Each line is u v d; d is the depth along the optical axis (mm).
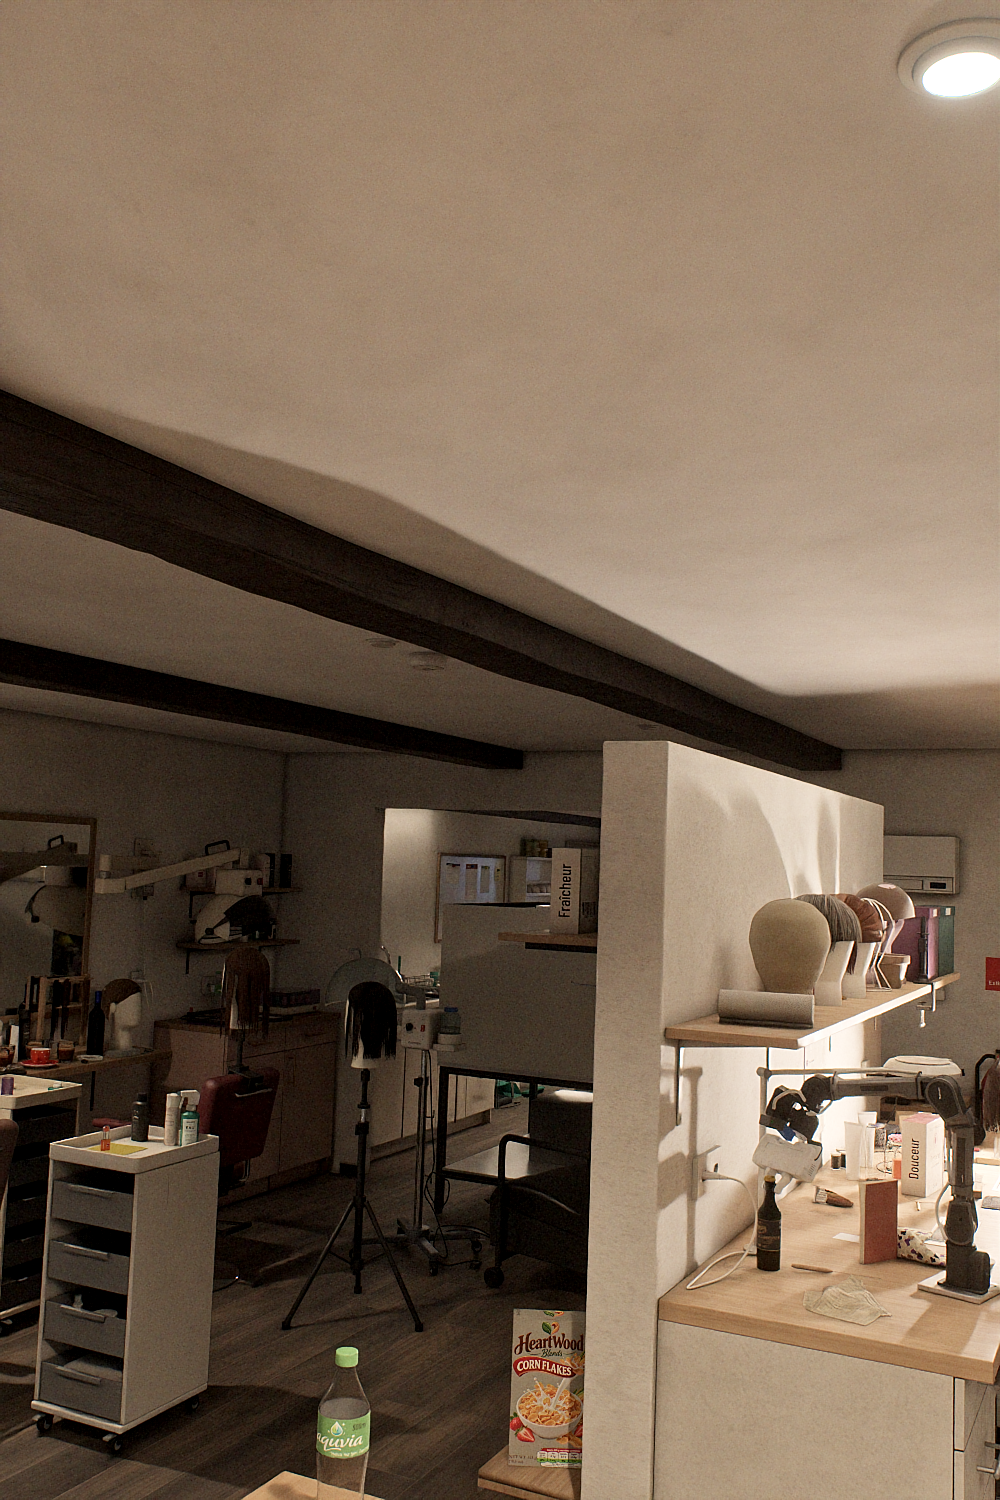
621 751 2853
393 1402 4372
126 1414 3925
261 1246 6066
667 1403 2693
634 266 1383
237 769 7550
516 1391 2982
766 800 3504
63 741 6353
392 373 1712
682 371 1669
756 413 1811
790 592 2946
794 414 1809
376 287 1457
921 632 3363
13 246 1390
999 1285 2862
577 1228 5369
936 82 1022
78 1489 3698
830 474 2073
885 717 5155
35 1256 4984
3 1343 4765
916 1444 2479
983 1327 2623
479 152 1173
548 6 971
